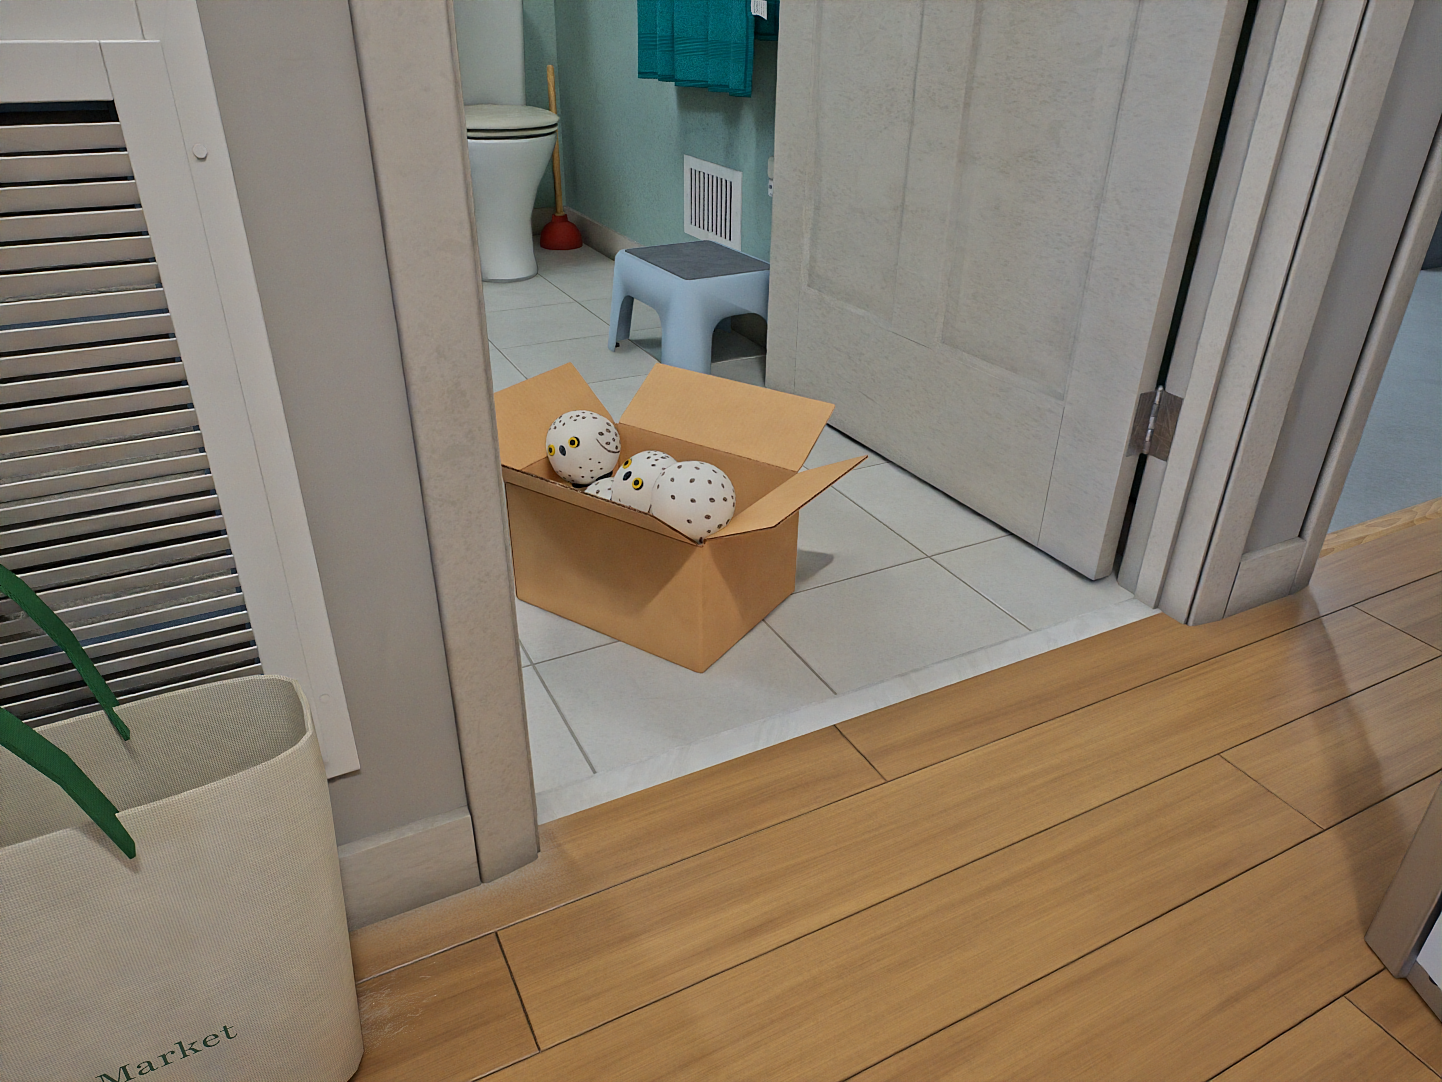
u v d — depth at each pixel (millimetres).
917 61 1479
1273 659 1255
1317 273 1101
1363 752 1101
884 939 873
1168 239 1168
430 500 728
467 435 723
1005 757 1086
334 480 703
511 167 2615
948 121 1439
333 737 789
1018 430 1455
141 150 557
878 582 1408
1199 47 1082
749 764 1070
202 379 624
